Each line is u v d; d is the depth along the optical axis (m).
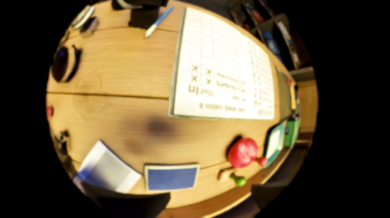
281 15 0.477
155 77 0.185
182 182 0.175
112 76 0.158
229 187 0.234
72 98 0.123
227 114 0.215
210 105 0.202
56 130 0.089
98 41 0.145
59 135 0.076
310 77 0.474
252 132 0.267
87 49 0.135
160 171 0.163
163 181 0.163
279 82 0.381
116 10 0.154
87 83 0.139
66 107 0.114
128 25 0.166
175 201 0.176
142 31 0.179
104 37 0.150
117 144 0.154
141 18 0.144
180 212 0.151
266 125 0.302
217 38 0.224
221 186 0.222
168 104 0.190
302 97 0.782
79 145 0.120
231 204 0.157
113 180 0.122
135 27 0.171
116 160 0.141
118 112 0.160
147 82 0.180
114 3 0.121
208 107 0.201
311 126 0.507
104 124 0.149
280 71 0.408
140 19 0.146
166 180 0.165
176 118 0.193
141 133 0.171
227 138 0.230
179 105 0.184
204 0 1.460
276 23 0.670
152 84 0.182
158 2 0.096
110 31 0.154
